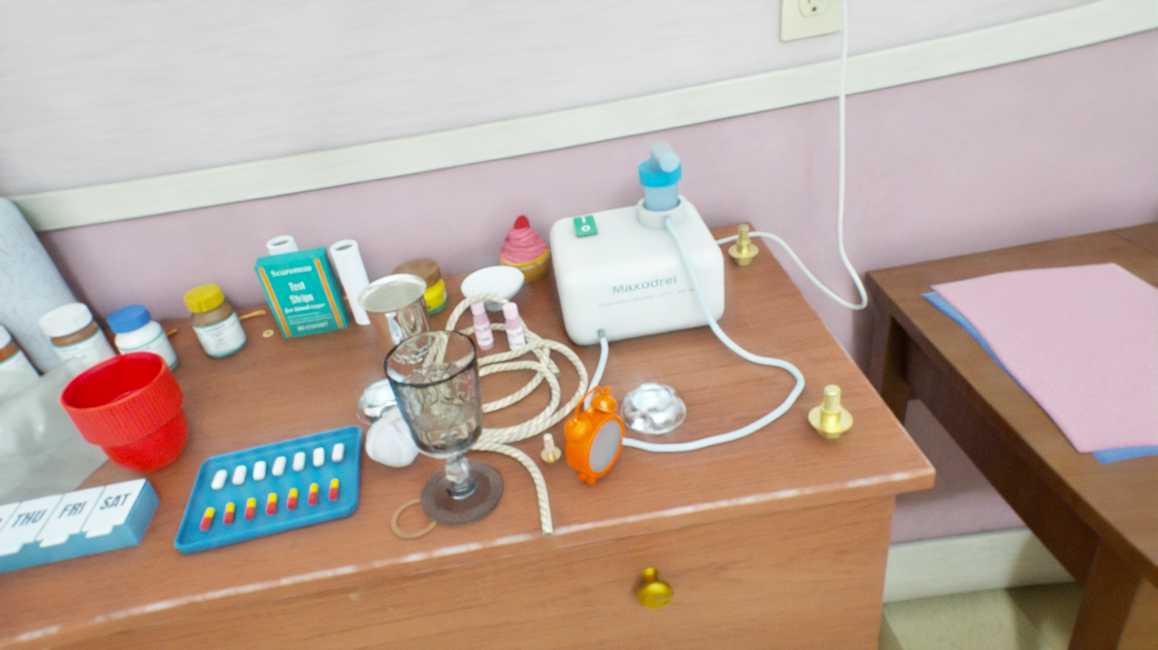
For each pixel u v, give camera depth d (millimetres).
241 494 697
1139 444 732
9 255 848
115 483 741
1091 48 931
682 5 856
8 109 859
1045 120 973
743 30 877
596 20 856
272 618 659
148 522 687
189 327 970
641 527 615
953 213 1032
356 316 913
